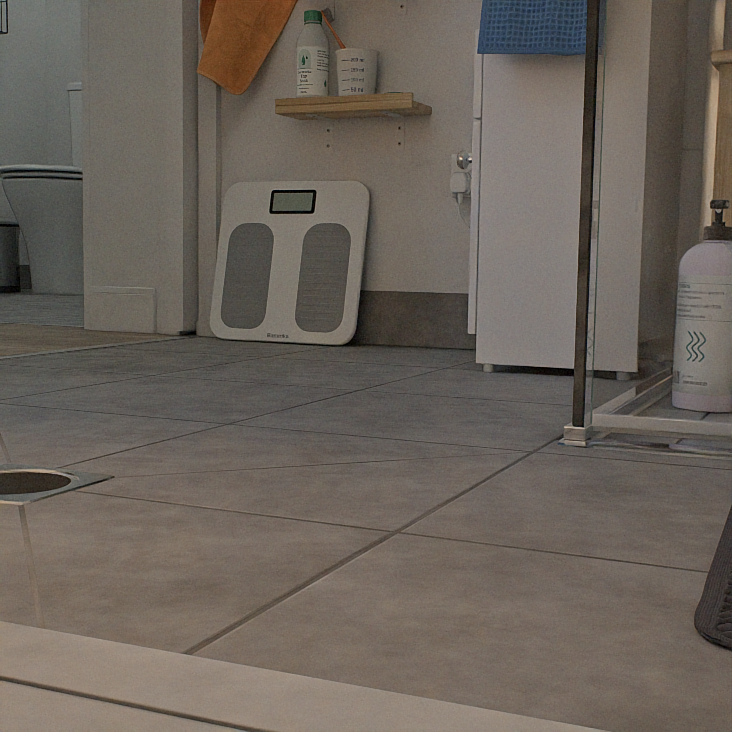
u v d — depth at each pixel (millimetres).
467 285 1895
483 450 921
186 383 1354
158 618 488
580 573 567
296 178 2013
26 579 542
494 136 1503
